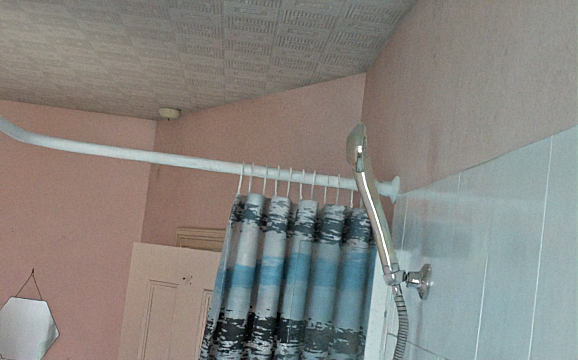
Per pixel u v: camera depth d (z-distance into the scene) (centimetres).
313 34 247.3
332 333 203.3
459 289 130.1
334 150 293.9
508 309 106.4
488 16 138.7
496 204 117.1
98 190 444.3
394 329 175.2
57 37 291.1
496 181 118.4
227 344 189.3
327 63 279.3
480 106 136.5
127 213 444.3
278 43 262.3
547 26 109.1
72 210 442.9
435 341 140.8
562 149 95.1
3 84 398.0
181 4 234.3
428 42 185.7
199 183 388.8
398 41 226.3
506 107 122.4
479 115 136.4
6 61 343.1
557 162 96.2
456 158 147.7
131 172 445.9
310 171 305.7
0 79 385.8
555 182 96.0
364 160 151.0
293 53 272.1
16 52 323.6
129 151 196.6
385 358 180.7
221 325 201.4
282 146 326.4
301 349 202.2
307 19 233.2
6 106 444.7
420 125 182.6
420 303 154.8
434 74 175.1
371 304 186.1
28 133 188.5
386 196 199.9
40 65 342.6
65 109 446.3
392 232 192.5
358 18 226.3
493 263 115.0
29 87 397.1
